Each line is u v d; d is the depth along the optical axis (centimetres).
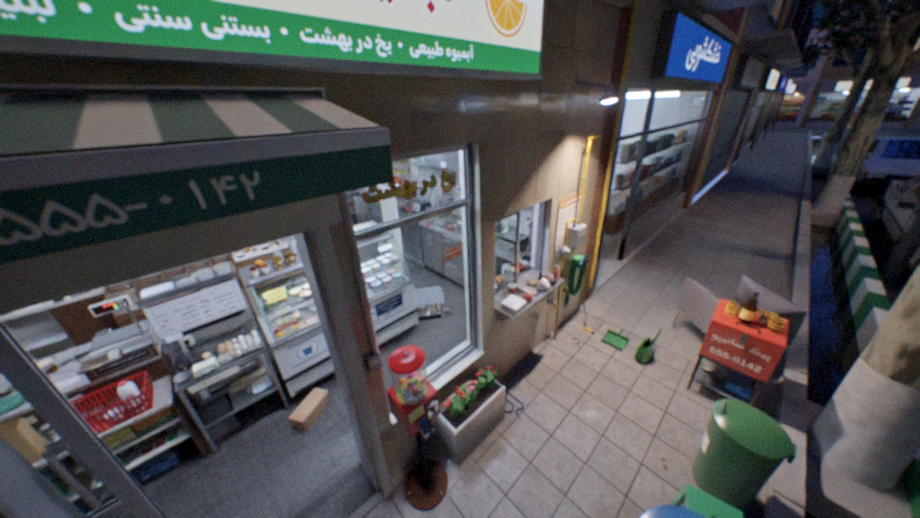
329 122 83.2
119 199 54.3
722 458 192.6
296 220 109.9
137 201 55.9
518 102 212.1
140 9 77.7
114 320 341.8
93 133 57.2
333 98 129.2
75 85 76.7
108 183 52.8
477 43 154.2
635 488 218.4
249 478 233.6
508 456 241.4
